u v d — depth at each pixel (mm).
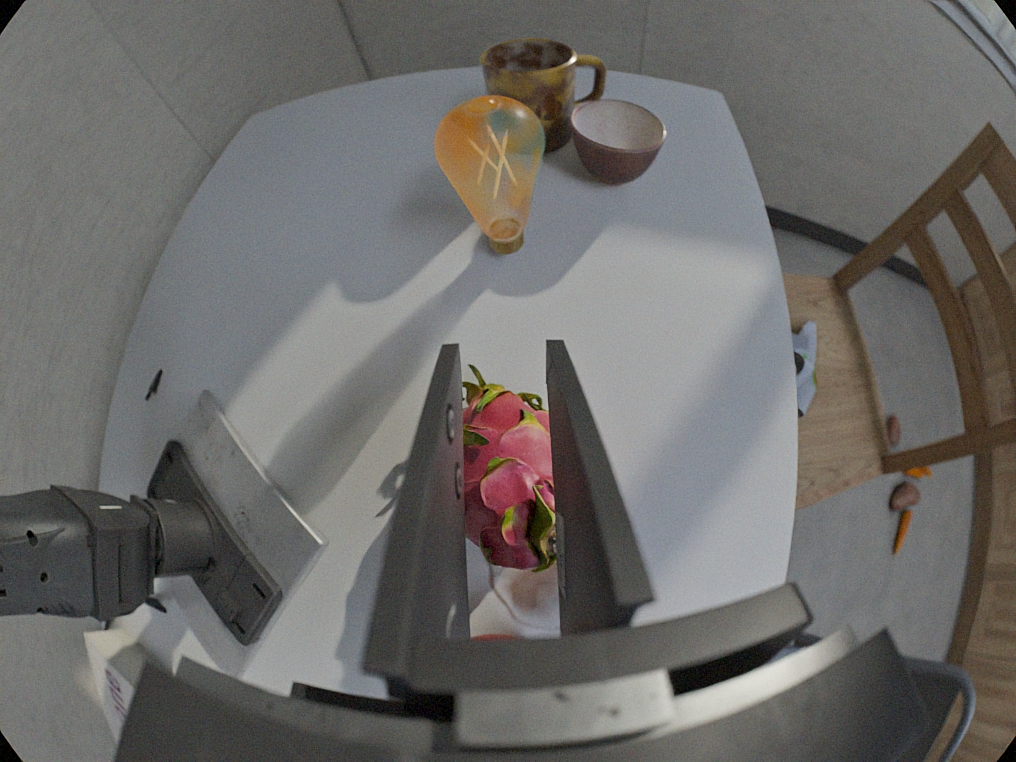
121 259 312
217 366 291
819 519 823
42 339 195
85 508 101
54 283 202
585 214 294
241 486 243
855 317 528
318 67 592
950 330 290
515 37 668
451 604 60
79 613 70
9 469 134
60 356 229
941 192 235
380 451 254
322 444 260
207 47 297
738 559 209
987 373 653
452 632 58
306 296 299
